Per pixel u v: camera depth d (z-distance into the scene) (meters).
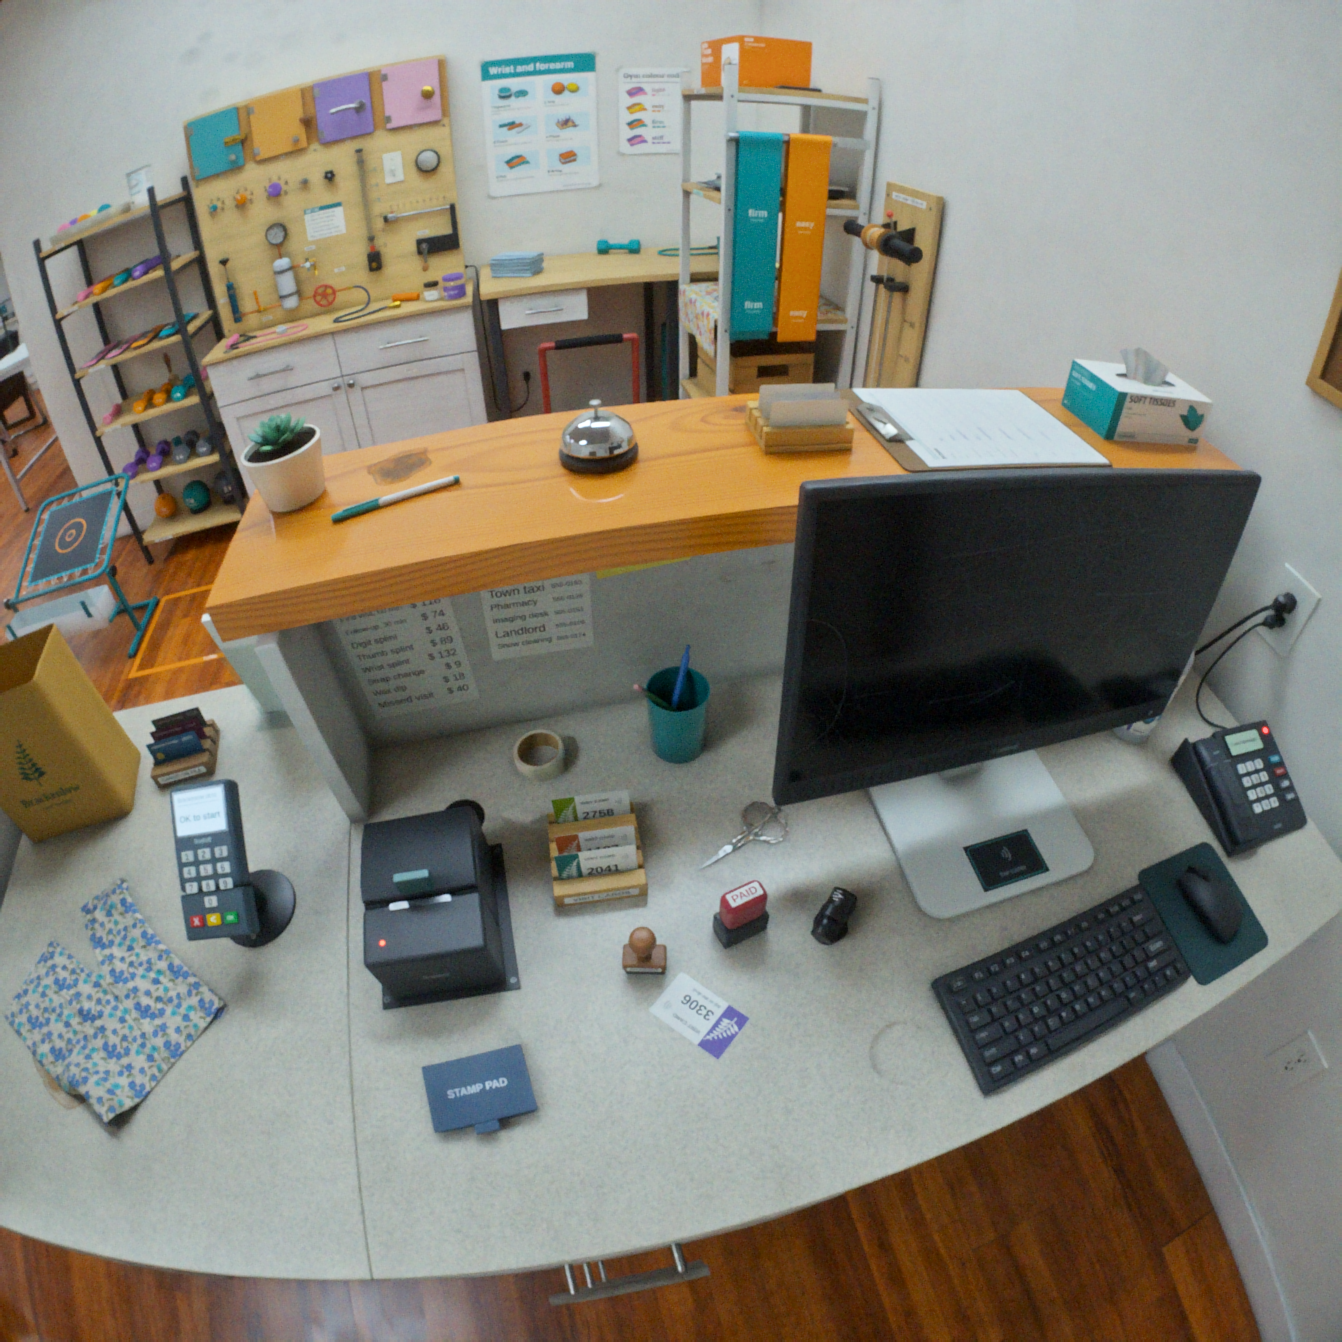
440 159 2.011
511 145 2.141
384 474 0.724
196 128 1.581
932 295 1.584
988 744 0.723
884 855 0.780
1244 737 0.833
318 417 2.349
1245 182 0.665
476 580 0.637
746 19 1.955
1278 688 0.872
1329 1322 0.503
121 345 1.936
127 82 1.386
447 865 0.648
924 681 0.634
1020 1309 0.874
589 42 1.920
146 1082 0.533
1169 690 0.757
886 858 0.777
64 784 0.698
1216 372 0.863
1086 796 0.831
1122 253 0.970
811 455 0.747
